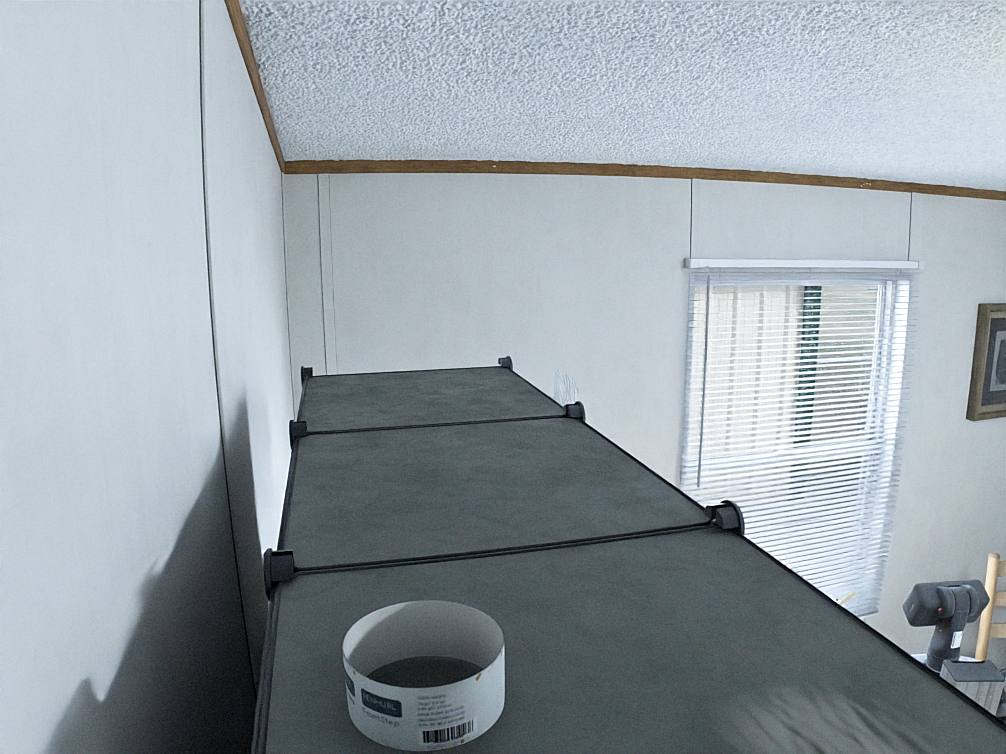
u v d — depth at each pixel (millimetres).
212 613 571
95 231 333
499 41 1049
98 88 334
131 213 400
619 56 1121
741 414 2251
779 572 387
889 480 2474
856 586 2521
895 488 2519
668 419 2220
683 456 2239
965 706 255
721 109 1450
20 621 222
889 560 2585
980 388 2488
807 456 2333
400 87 1253
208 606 557
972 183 2244
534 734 260
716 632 328
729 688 283
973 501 2650
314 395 861
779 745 245
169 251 501
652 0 901
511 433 688
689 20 972
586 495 520
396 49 1068
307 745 252
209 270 664
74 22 295
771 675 290
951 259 2391
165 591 427
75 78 300
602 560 412
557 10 934
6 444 226
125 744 312
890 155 1858
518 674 300
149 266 441
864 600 2570
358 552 426
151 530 409
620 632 332
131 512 371
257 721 268
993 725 241
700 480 2252
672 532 448
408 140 1668
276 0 862
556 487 538
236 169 895
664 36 1035
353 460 607
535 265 2026
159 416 451
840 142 1728
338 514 487
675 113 1477
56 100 278
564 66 1174
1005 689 1391
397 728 249
